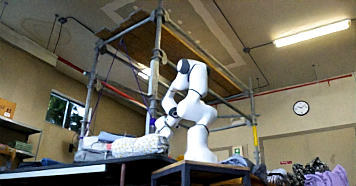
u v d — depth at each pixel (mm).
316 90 5859
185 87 1902
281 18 4180
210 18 4225
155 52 2814
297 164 3689
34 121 5047
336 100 5561
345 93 5518
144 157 1346
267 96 6408
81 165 1560
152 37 3509
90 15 4203
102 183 2253
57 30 4540
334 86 5688
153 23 3261
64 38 4742
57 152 5331
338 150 5183
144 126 7956
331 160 5182
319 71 5591
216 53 5090
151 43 3626
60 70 5759
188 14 4156
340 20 4166
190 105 1548
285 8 3981
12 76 4848
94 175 1868
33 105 5097
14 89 4832
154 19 3087
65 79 5879
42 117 5210
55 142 5341
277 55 5103
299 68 5504
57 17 4245
